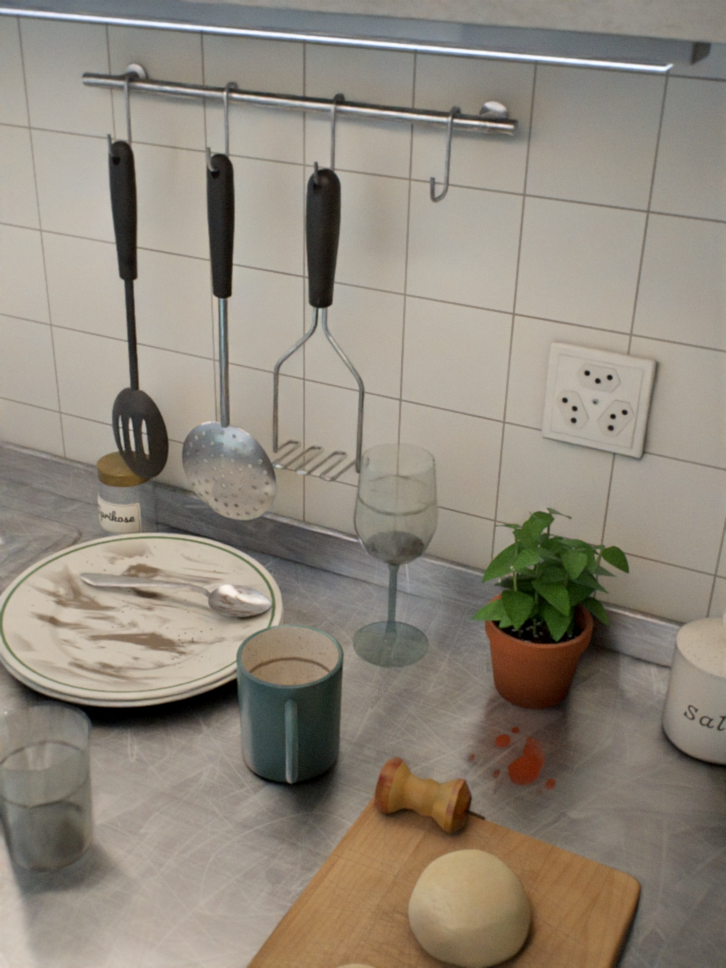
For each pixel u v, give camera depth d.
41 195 1.140
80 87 1.067
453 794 0.806
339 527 1.148
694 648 0.910
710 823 0.867
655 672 1.031
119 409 1.115
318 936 0.739
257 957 0.723
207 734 0.942
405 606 1.114
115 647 1.022
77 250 1.148
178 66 1.014
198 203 1.063
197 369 1.144
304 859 0.825
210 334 1.119
